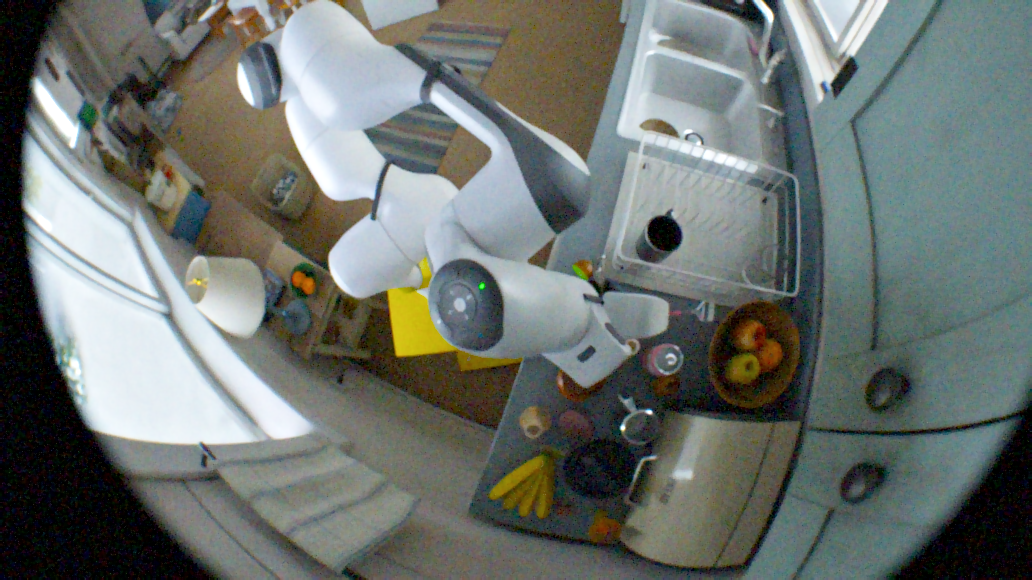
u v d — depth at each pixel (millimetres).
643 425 564
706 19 1301
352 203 1812
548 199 289
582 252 764
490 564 285
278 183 1741
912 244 161
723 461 394
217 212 1250
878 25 222
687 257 748
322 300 1013
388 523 262
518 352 243
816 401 200
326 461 360
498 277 234
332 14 307
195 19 2759
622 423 499
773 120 925
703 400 584
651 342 660
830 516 90
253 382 513
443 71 304
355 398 919
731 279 717
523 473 485
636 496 463
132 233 639
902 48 185
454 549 305
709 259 743
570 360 319
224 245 1162
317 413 629
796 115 905
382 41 2556
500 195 294
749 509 312
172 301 564
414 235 477
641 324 356
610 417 578
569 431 522
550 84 2256
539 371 632
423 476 576
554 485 497
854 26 687
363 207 1801
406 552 247
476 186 309
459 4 2785
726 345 633
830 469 129
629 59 1079
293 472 262
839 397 173
